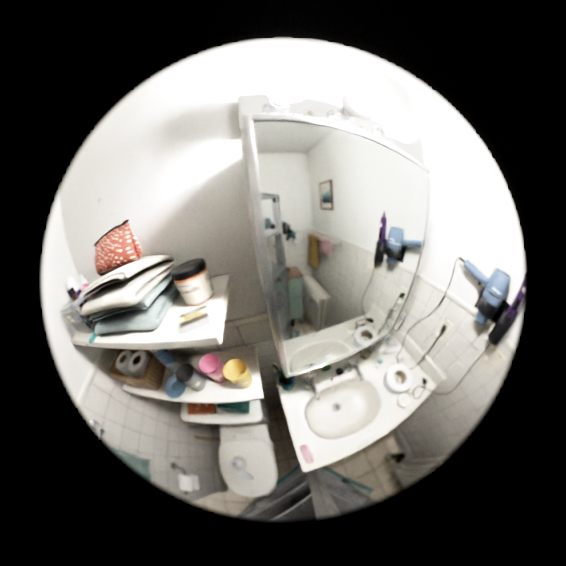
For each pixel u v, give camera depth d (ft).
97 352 0.598
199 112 0.414
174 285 0.834
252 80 0.325
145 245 0.781
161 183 0.620
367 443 0.810
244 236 0.988
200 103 0.364
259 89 0.398
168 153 0.522
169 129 0.411
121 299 0.376
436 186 0.898
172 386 0.976
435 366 1.184
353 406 1.658
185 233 0.856
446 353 1.049
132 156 0.390
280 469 1.462
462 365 0.690
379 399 1.371
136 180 0.516
